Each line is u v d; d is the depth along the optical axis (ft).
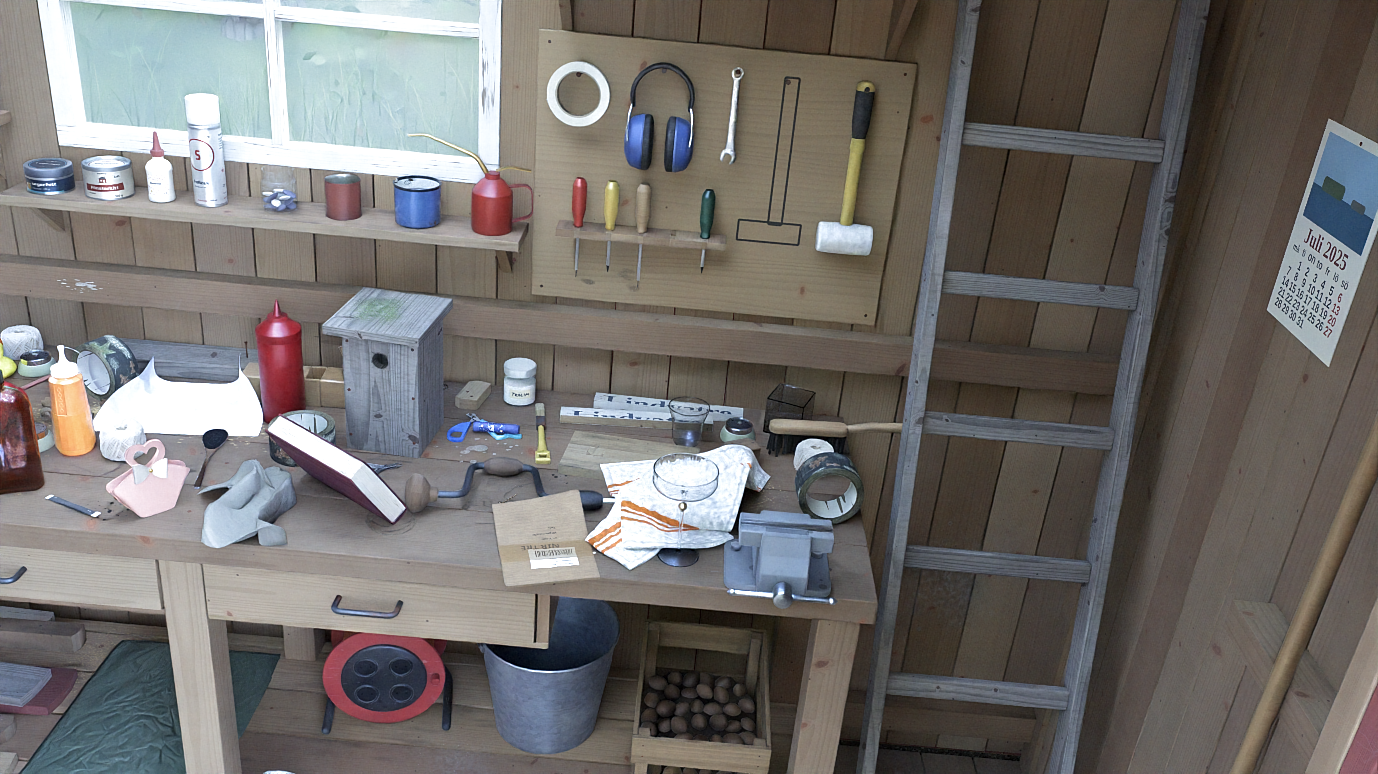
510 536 6.307
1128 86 6.975
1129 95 6.998
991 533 8.354
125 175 7.190
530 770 7.767
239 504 6.255
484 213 7.106
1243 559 6.057
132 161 7.393
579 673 7.556
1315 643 5.336
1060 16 6.818
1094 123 7.077
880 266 7.469
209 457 6.776
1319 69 5.747
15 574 6.214
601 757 7.926
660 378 7.919
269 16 6.981
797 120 7.086
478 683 8.480
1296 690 5.108
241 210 7.207
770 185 7.266
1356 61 5.426
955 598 8.608
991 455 8.083
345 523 6.337
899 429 7.365
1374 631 1.604
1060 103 7.033
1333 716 1.682
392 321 6.692
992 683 7.438
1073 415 7.928
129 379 7.268
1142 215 7.312
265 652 8.586
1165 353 7.293
